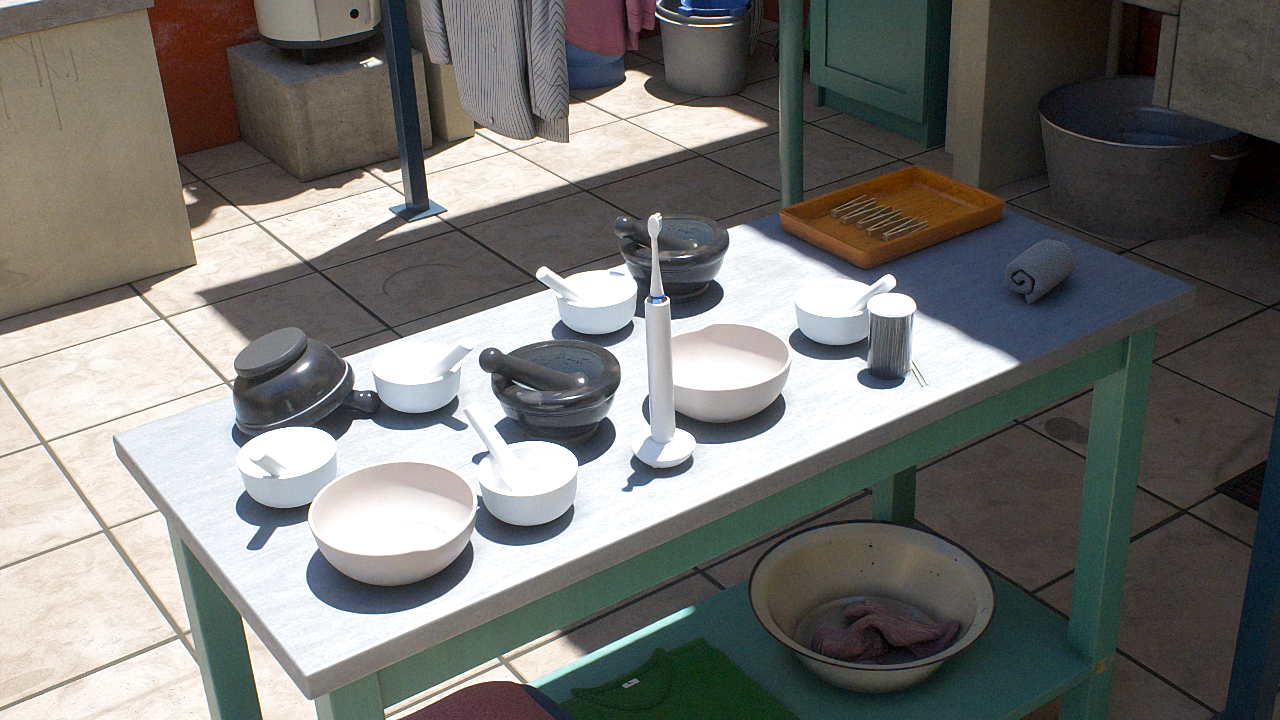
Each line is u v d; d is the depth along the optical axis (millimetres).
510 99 2620
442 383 1723
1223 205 4122
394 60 4094
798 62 2717
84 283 3924
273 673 2614
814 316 1816
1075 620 2205
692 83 5052
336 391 1699
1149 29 4370
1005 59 4108
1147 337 1978
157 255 4008
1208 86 3451
